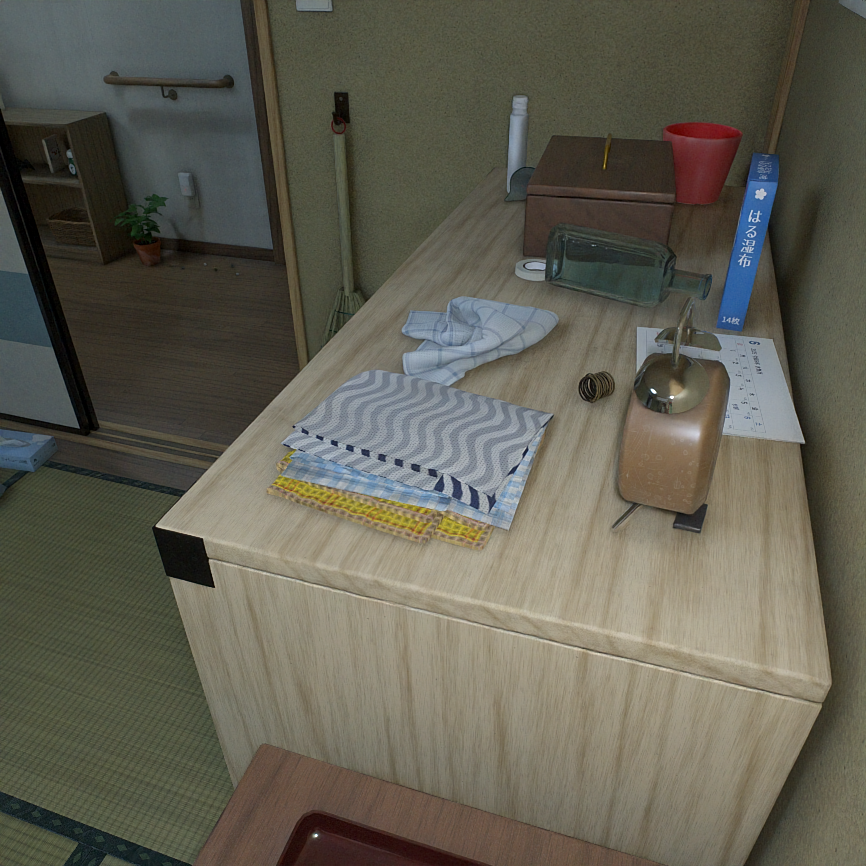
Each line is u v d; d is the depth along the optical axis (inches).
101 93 125.62
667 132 41.00
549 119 51.03
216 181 128.14
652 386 16.60
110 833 48.86
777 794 17.98
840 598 17.42
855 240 21.84
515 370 26.60
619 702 17.89
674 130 42.68
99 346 106.95
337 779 19.67
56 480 80.81
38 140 134.22
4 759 53.31
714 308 30.76
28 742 54.46
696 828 19.75
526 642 17.74
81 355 104.74
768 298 31.55
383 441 21.68
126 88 123.66
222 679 23.14
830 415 21.33
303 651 20.88
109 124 128.48
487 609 17.53
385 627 19.12
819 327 24.72
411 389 24.19
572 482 21.23
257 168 124.34
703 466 16.94
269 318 113.92
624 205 33.29
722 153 40.11
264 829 18.56
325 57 53.43
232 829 18.56
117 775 52.30
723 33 45.07
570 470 21.70
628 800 19.99
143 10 115.29
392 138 55.21
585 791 20.38
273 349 105.50
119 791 51.31
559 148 39.27
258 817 18.82
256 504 20.56
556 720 19.04
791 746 16.89
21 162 132.86
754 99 46.50
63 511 76.45
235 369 100.83
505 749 20.45
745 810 18.69
